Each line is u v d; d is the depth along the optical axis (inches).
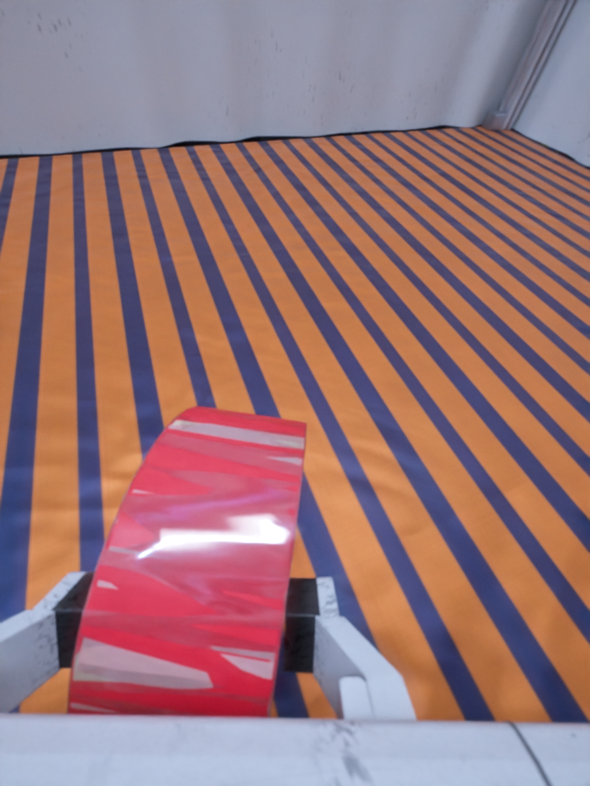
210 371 10.72
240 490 3.68
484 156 23.46
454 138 25.29
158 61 18.35
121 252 14.18
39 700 6.04
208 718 2.18
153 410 9.74
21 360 10.51
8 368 10.30
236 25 18.26
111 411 9.63
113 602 3.11
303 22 19.08
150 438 9.21
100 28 16.62
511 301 13.85
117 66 17.77
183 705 2.99
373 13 19.89
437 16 21.05
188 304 12.52
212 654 3.02
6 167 18.07
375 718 2.43
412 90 23.84
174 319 12.01
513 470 9.32
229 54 18.94
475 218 17.95
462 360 11.69
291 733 2.08
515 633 7.09
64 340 11.10
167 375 10.52
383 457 9.31
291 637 3.45
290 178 19.44
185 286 13.13
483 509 8.62
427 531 8.21
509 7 21.82
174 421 4.55
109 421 9.44
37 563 7.30
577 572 7.87
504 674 6.67
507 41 23.30
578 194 20.63
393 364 11.38
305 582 3.90
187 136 21.64
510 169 22.34
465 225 17.42
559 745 2.05
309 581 3.91
